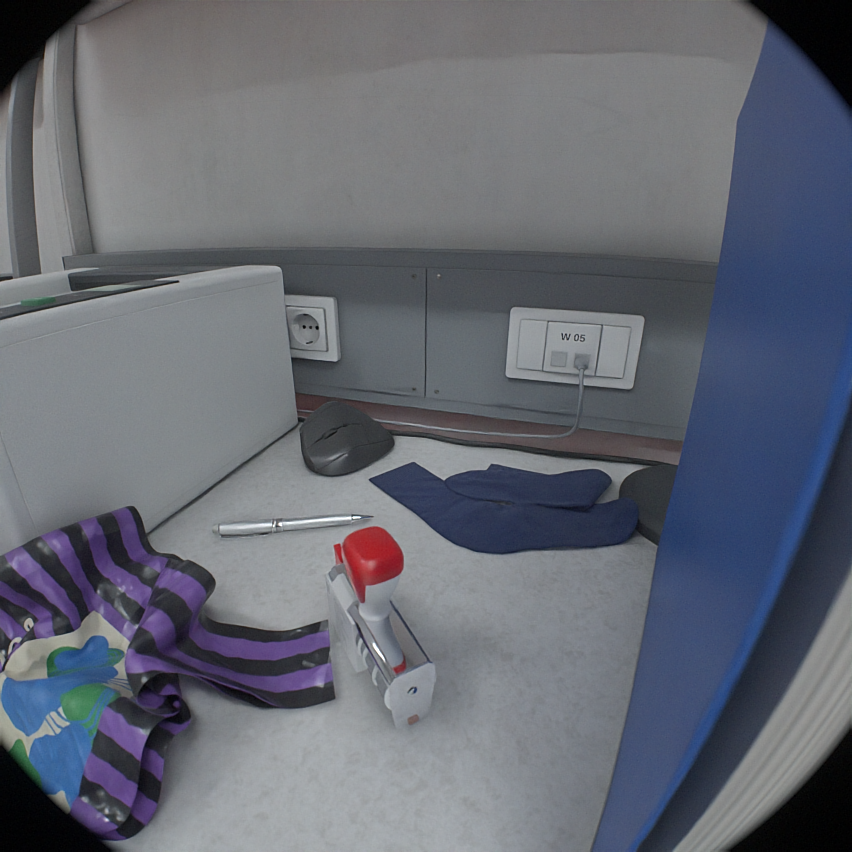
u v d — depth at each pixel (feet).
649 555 1.203
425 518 1.352
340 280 1.796
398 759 0.723
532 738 0.755
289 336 1.919
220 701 0.811
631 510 1.297
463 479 1.550
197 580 0.816
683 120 1.427
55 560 0.892
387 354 1.853
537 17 1.438
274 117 1.852
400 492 1.481
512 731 0.769
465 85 1.597
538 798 0.659
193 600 0.791
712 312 0.895
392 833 0.614
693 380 1.527
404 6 1.545
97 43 1.946
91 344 1.006
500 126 1.617
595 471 1.530
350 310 1.831
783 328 0.275
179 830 0.590
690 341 1.485
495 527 1.304
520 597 1.073
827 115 0.194
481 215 1.758
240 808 0.635
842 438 0.290
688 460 0.833
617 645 0.936
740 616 0.238
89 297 1.003
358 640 0.826
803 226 0.250
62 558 0.906
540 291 1.580
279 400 1.781
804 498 0.189
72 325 0.956
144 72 1.941
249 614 1.016
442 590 1.095
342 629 0.905
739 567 0.270
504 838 0.605
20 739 0.638
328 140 1.824
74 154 2.190
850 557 0.238
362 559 0.742
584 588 1.097
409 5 1.539
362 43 1.639
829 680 0.258
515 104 1.573
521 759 0.721
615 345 1.550
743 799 0.321
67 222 2.250
